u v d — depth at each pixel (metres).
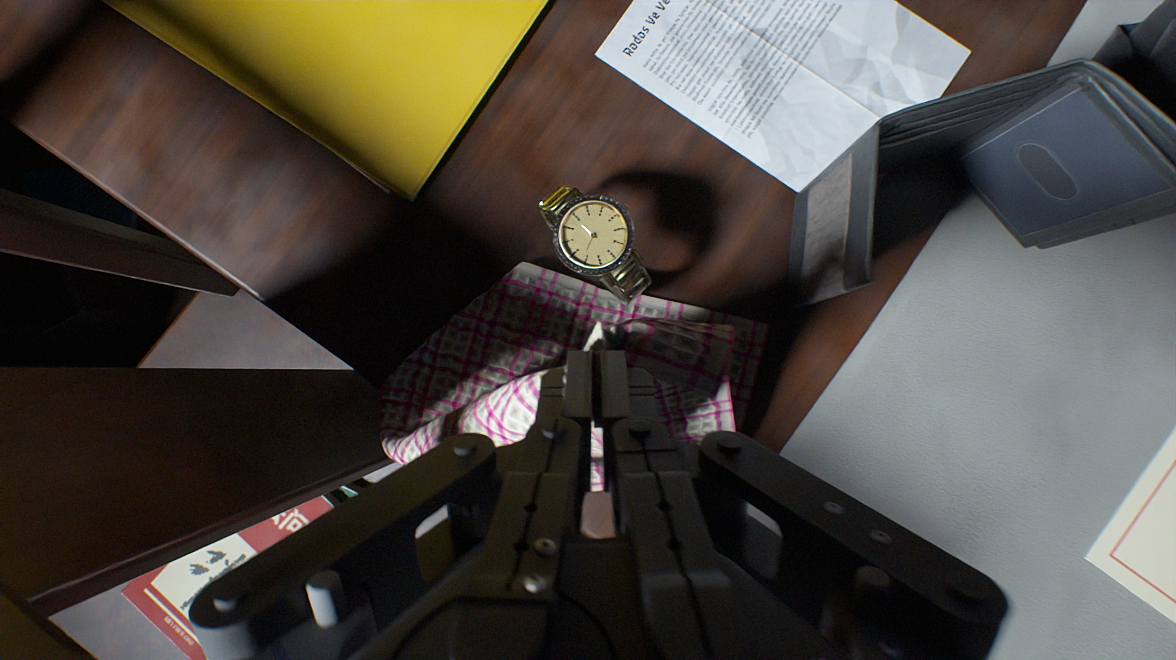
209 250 0.356
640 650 0.086
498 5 0.354
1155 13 0.342
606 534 0.346
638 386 0.160
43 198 1.144
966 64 0.355
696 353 0.181
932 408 0.345
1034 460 0.343
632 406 0.151
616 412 0.142
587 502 0.347
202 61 0.355
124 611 0.655
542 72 0.358
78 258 0.466
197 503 0.281
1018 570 0.340
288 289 0.355
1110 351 0.345
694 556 0.094
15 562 0.194
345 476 0.420
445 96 0.352
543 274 0.343
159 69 0.361
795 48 0.357
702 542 0.096
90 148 0.360
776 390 0.349
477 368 0.344
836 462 0.344
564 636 0.088
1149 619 0.338
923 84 0.355
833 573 0.106
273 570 0.099
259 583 0.096
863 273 0.245
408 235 0.355
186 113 0.360
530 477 0.111
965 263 0.348
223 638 0.090
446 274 0.354
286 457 0.379
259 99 0.354
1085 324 0.346
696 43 0.358
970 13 0.357
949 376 0.345
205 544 0.278
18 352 1.036
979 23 0.356
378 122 0.352
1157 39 0.339
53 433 0.257
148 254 0.523
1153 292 0.346
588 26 0.359
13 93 0.362
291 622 0.097
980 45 0.356
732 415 0.311
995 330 0.346
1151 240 0.347
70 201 1.143
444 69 0.353
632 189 0.355
